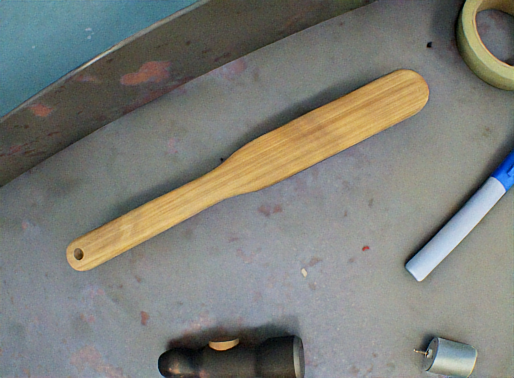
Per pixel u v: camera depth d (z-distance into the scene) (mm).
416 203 283
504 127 273
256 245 301
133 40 235
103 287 321
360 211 290
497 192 257
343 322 286
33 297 334
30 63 258
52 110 268
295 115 303
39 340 330
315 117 265
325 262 292
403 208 284
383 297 282
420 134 285
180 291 309
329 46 302
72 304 326
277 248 298
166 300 311
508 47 275
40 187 340
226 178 271
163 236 315
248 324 298
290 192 300
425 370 256
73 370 322
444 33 286
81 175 332
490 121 276
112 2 240
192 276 308
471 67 276
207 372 271
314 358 287
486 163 274
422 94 253
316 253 293
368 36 297
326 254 292
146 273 315
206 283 306
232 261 304
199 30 254
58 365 325
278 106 306
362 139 264
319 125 264
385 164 289
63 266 330
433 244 265
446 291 274
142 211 279
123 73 266
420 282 278
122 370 314
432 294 275
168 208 276
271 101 307
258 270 300
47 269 333
